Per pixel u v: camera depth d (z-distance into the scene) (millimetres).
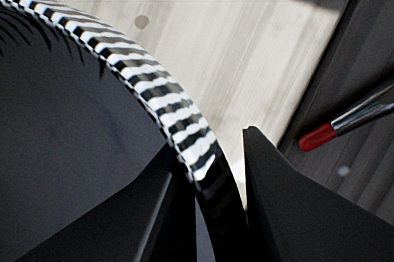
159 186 96
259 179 97
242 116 189
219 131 190
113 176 148
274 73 184
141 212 87
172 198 94
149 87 101
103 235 80
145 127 140
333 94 189
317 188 90
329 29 180
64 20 101
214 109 187
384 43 183
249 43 179
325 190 89
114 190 148
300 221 80
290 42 180
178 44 177
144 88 99
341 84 188
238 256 105
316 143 187
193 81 182
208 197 98
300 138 189
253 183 100
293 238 75
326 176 201
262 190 93
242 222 113
